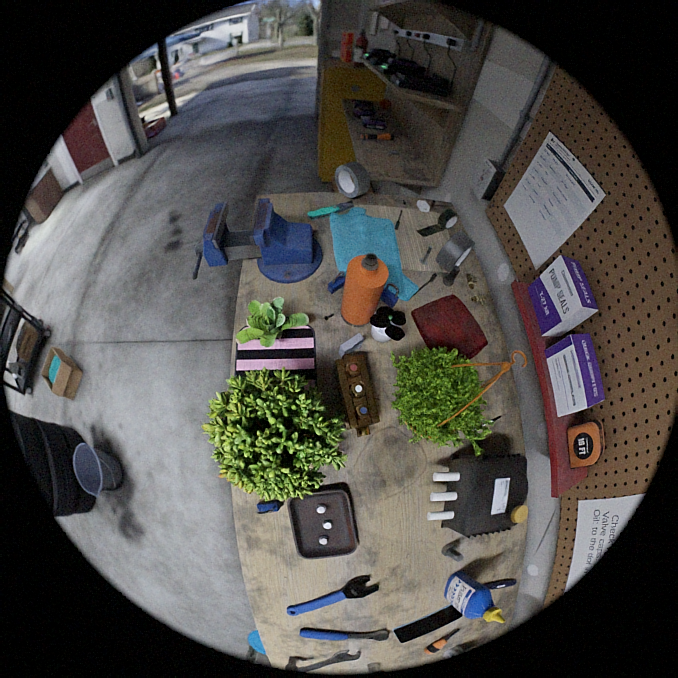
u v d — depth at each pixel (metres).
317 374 0.557
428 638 0.278
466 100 0.557
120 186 2.170
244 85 3.935
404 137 1.084
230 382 0.356
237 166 2.249
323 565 0.388
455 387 0.386
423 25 0.544
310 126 2.726
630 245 0.209
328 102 1.426
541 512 0.393
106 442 1.129
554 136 0.301
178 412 1.299
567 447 0.305
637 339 0.215
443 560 0.396
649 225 0.156
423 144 0.949
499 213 0.569
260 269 0.639
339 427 0.349
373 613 0.331
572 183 0.306
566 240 0.364
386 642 0.279
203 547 0.981
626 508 0.150
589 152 0.231
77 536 0.697
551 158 0.337
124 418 1.222
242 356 0.554
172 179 2.166
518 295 0.418
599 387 0.278
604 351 0.292
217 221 0.521
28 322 0.995
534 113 0.339
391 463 0.492
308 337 0.585
